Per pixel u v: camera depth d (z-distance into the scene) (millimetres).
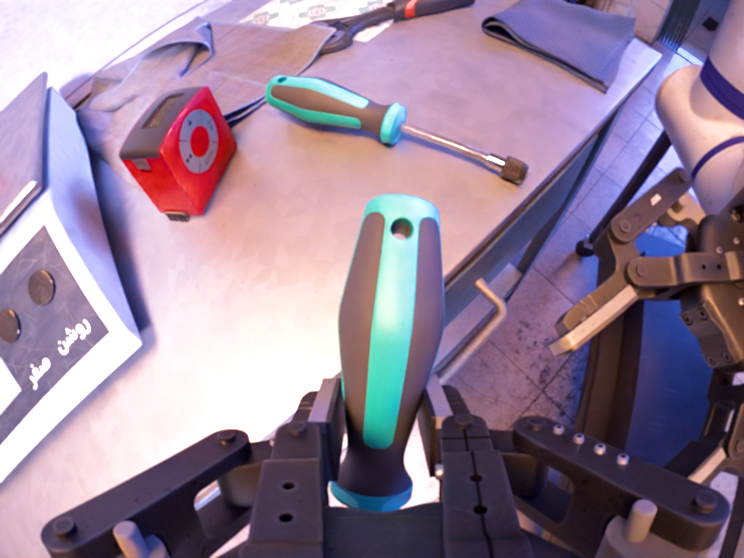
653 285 114
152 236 239
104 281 186
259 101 284
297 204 234
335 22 312
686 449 106
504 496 52
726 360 102
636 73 271
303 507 53
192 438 177
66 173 207
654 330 662
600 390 720
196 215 241
